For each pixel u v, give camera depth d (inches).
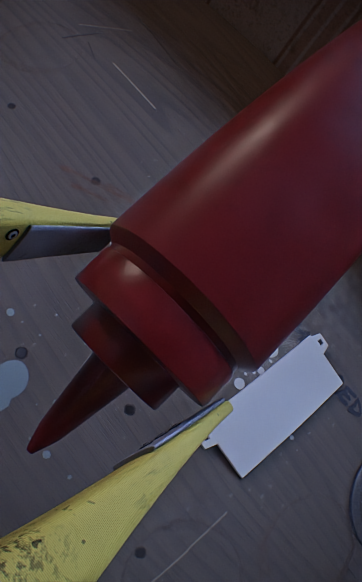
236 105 13.67
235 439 9.31
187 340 4.15
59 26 12.42
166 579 7.82
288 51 15.14
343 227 4.46
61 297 9.26
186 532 8.34
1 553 2.29
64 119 11.03
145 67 12.90
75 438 8.31
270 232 4.17
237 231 4.13
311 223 4.28
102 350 4.35
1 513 7.27
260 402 9.85
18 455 7.80
